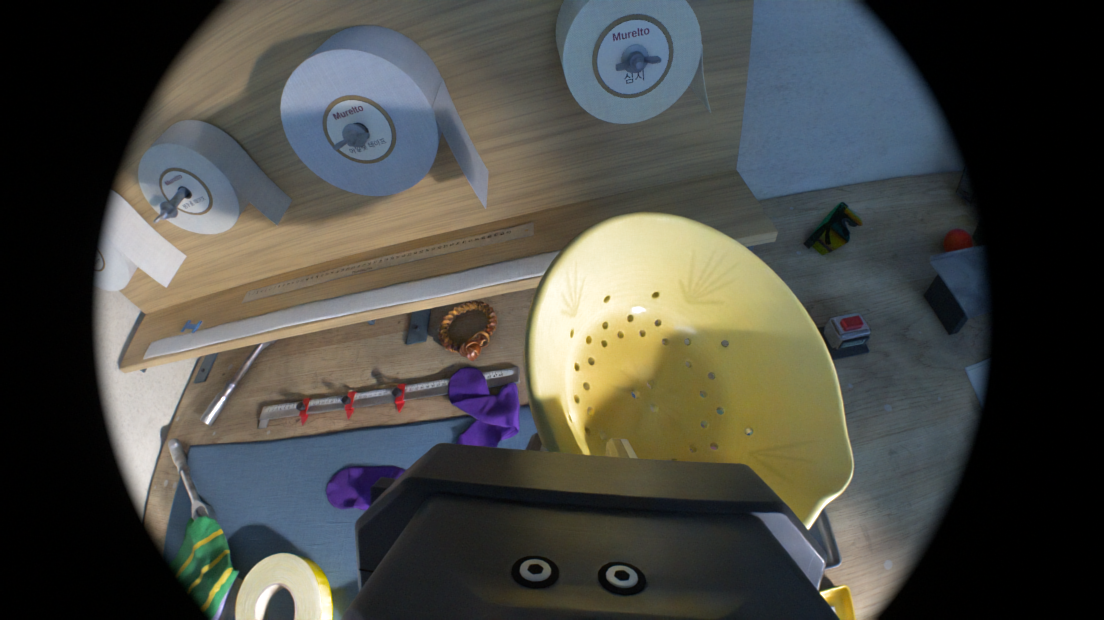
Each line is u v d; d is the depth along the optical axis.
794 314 0.232
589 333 0.239
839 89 0.577
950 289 0.466
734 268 0.241
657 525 0.080
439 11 0.376
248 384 0.768
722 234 0.234
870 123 0.623
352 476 0.585
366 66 0.336
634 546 0.073
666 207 0.529
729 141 0.511
